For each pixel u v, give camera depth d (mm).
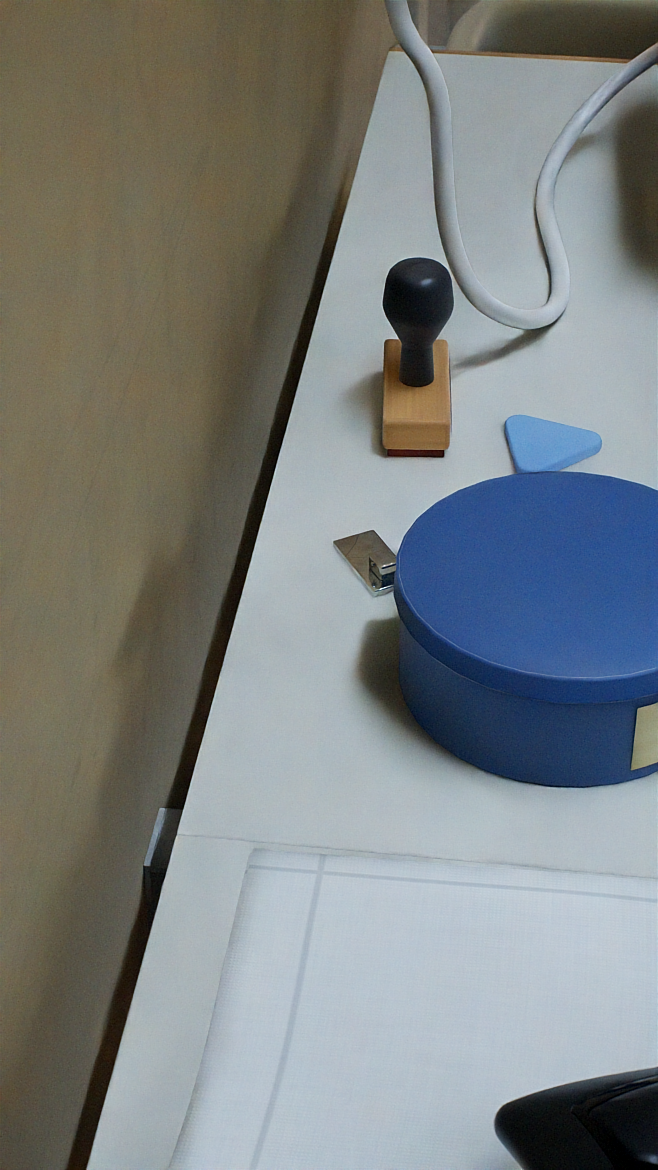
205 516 835
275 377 997
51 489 584
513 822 678
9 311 527
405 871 657
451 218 834
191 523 805
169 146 708
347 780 694
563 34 1460
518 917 641
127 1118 587
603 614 684
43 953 617
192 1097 589
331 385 881
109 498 658
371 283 947
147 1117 587
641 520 724
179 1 705
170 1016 616
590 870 662
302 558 788
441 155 817
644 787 690
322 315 925
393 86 1107
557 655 668
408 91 1102
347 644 748
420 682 701
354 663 740
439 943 633
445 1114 585
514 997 617
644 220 992
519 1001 616
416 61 798
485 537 717
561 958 628
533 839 672
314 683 732
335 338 910
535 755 683
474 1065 598
